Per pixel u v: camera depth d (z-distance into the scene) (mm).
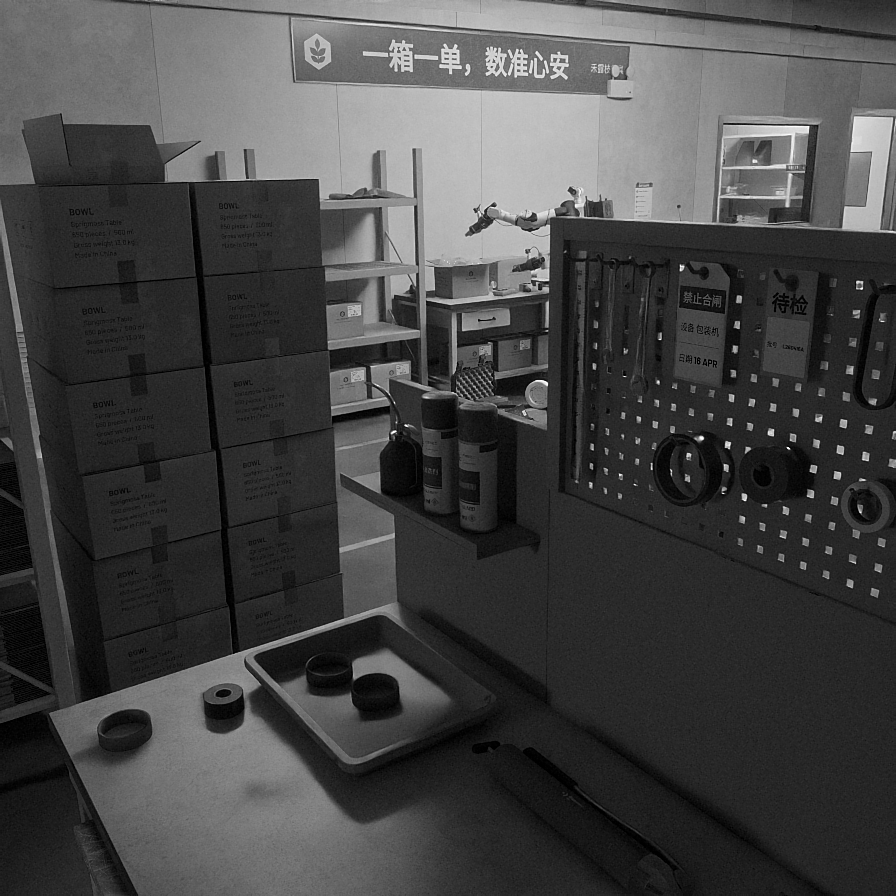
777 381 7050
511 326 7381
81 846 1322
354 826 1262
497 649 1635
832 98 9034
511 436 1484
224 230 2686
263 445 2922
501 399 5551
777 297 1000
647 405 1230
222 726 1496
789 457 1020
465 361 6482
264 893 1148
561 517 1416
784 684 1119
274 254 2795
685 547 1213
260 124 5816
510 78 6808
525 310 7425
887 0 8764
